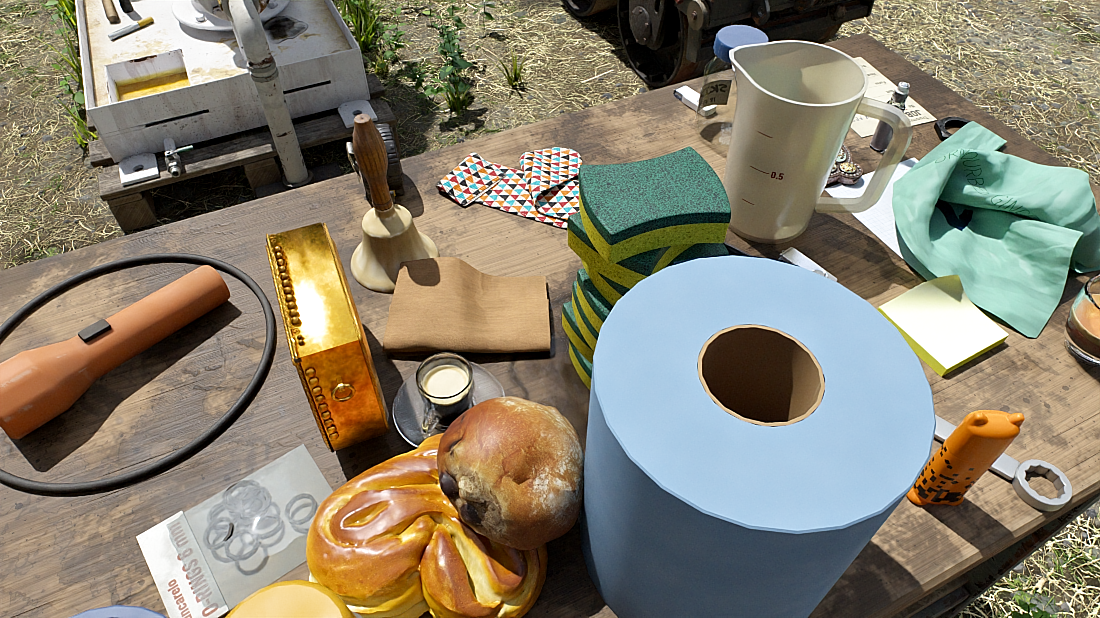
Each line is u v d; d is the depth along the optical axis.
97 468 0.540
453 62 2.256
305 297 0.492
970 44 2.639
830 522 0.315
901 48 2.615
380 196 0.616
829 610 0.475
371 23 2.623
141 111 1.863
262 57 1.734
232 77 1.907
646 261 0.460
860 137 0.822
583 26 2.701
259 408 0.576
